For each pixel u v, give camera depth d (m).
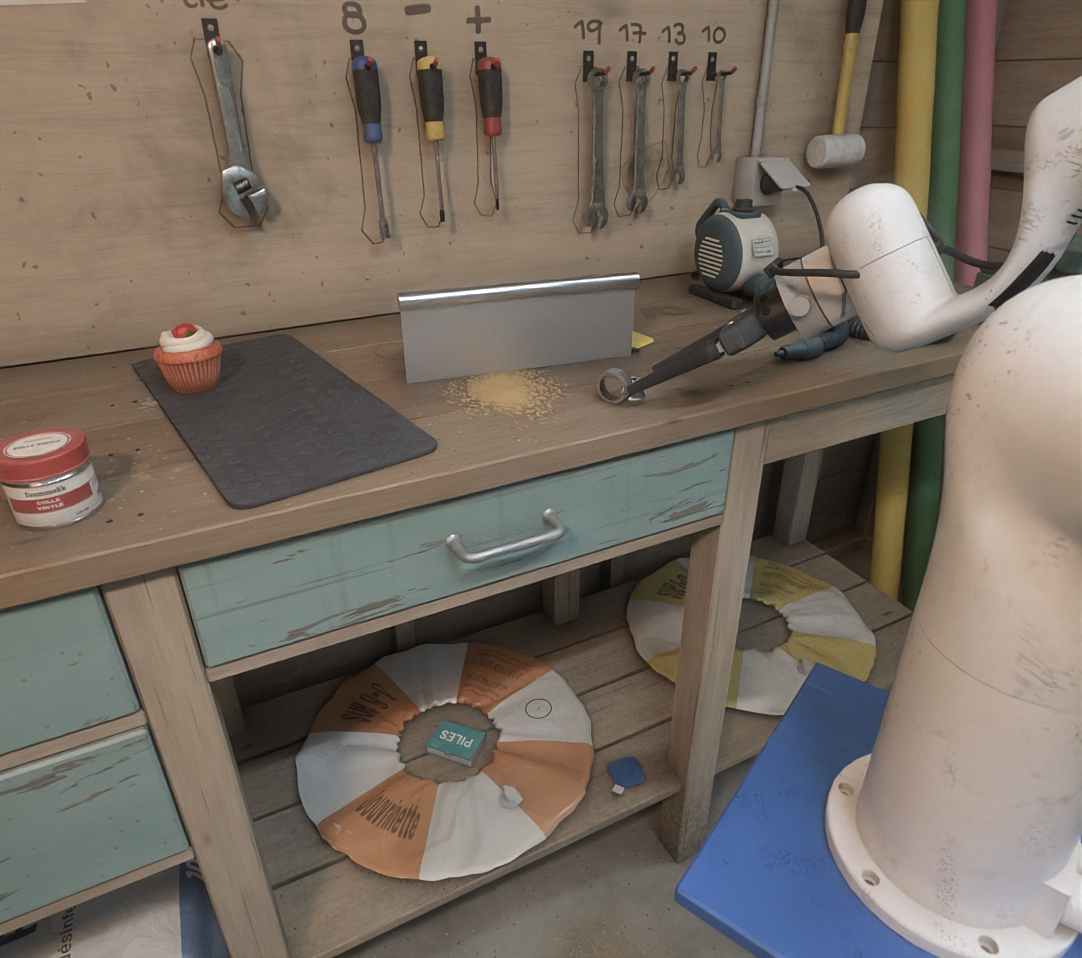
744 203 1.142
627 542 0.874
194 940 0.974
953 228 1.493
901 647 1.461
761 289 1.141
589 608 1.575
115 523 0.621
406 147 1.069
